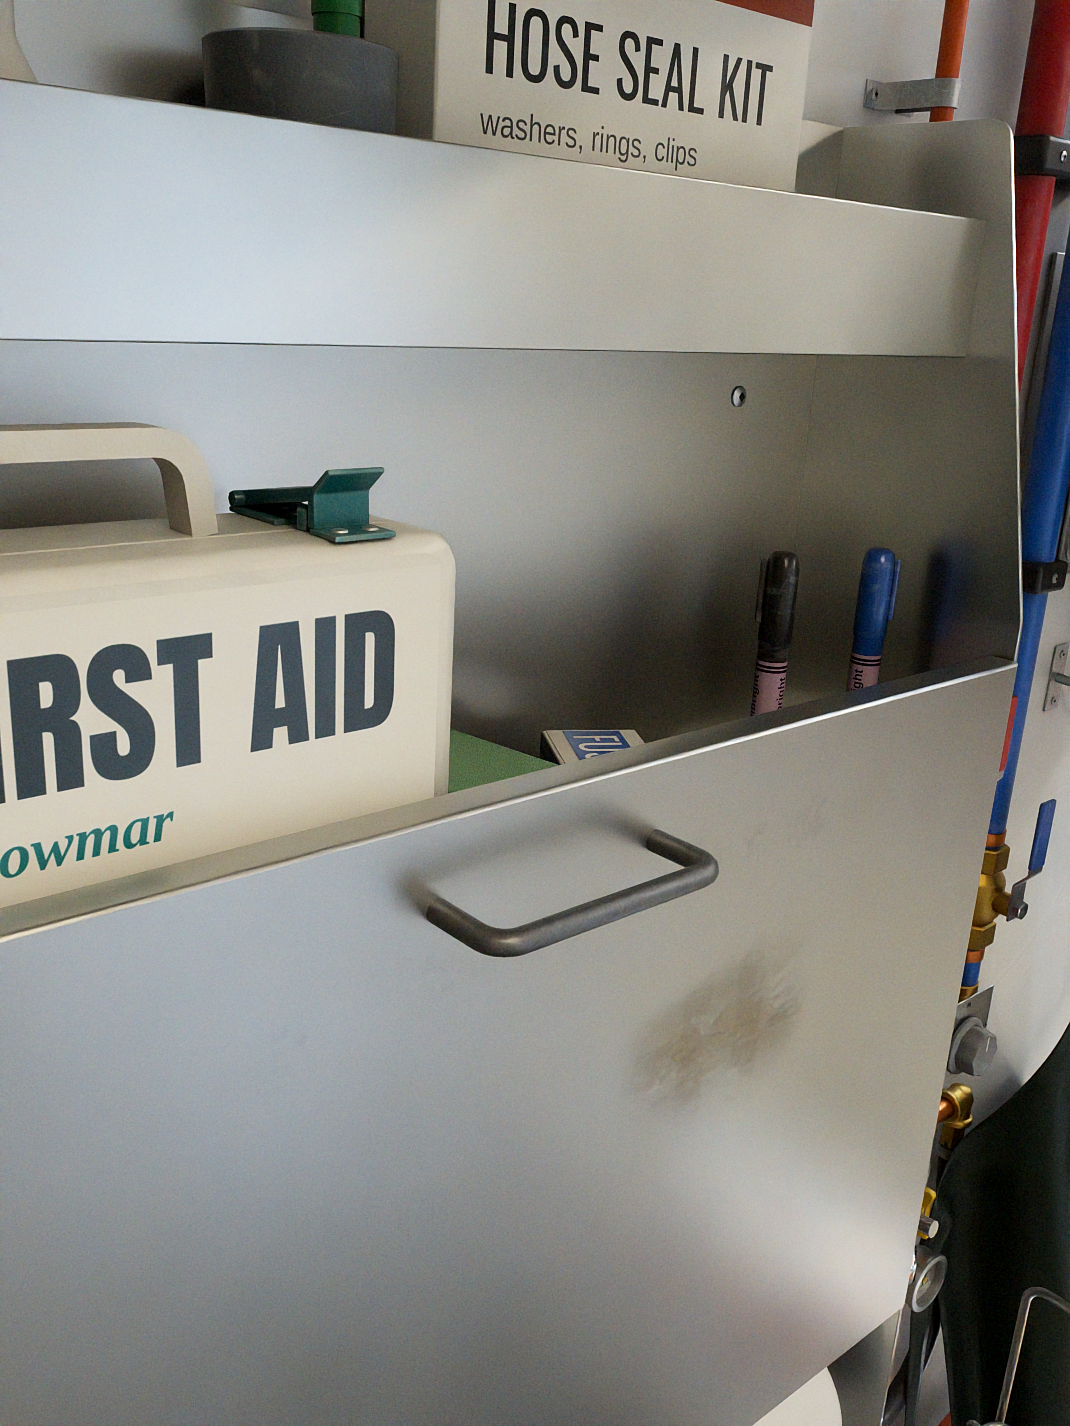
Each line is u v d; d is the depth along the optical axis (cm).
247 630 40.5
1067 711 110.9
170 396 50.5
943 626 72.4
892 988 69.7
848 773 61.0
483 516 62.5
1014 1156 108.6
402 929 44.9
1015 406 67.1
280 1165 44.1
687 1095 59.4
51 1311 39.6
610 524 68.3
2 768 36.5
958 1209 113.8
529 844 47.9
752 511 75.6
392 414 57.5
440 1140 49.1
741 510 74.9
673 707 75.7
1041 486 91.5
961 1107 109.2
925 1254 107.0
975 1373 117.4
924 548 72.4
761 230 55.8
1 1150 37.0
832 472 76.2
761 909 59.2
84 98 36.4
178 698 39.5
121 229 38.1
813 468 77.1
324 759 43.8
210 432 52.0
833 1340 76.8
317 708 43.0
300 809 43.7
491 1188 51.9
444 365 58.6
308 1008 43.0
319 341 43.3
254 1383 46.2
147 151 37.9
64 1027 37.2
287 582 40.9
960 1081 117.2
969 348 68.4
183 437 40.5
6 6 38.2
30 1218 38.2
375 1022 45.2
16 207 36.0
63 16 44.4
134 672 38.3
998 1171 110.0
